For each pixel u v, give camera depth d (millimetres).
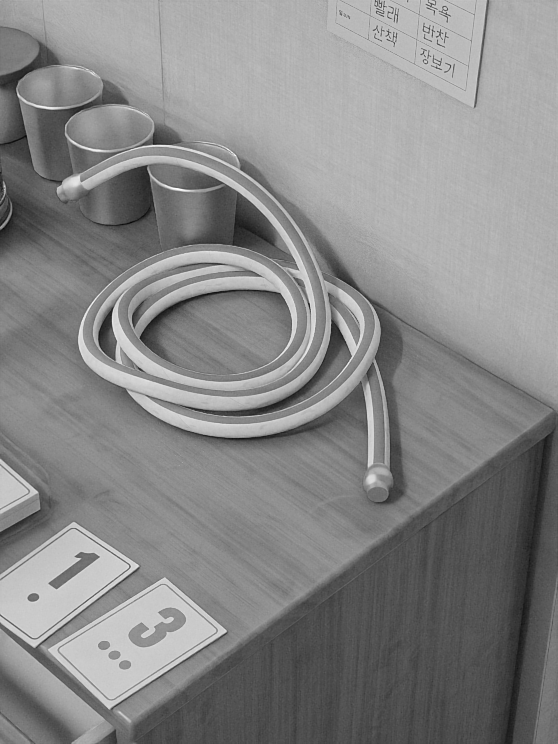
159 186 1243
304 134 1236
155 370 1157
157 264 1252
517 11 1036
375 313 1203
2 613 1013
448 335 1222
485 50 1069
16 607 1017
